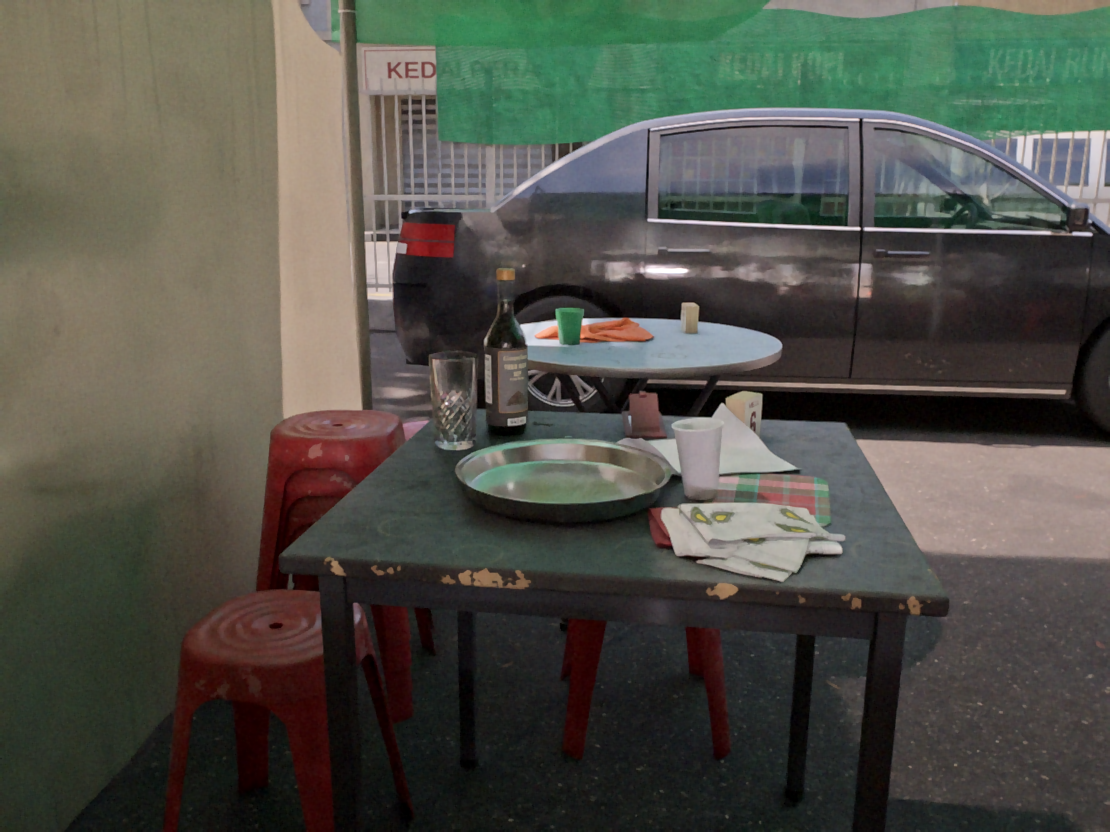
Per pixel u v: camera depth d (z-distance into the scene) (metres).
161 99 1.935
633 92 6.806
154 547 1.984
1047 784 1.891
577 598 1.109
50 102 1.608
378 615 2.058
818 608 1.026
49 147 1.613
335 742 1.201
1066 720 2.114
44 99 1.595
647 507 1.272
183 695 1.495
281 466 2.016
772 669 2.331
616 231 4.351
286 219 2.566
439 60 6.898
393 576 1.094
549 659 2.377
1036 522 3.328
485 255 4.464
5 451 1.528
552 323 2.874
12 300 1.543
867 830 1.118
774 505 1.202
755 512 1.177
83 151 1.687
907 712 2.145
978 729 2.079
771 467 1.447
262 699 1.451
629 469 1.421
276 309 2.535
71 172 1.664
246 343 2.379
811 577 1.050
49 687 1.659
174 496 2.045
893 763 1.958
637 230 4.339
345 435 2.032
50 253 1.631
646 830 1.755
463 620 1.860
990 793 1.863
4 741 1.526
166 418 1.998
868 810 1.111
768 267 4.282
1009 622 2.580
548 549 1.128
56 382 1.663
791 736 1.814
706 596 1.041
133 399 1.873
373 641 2.468
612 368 2.213
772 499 1.297
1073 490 3.670
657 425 1.633
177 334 2.021
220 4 2.184
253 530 2.430
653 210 4.328
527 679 2.282
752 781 1.898
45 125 1.601
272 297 2.509
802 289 4.283
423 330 4.667
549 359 2.305
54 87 1.614
